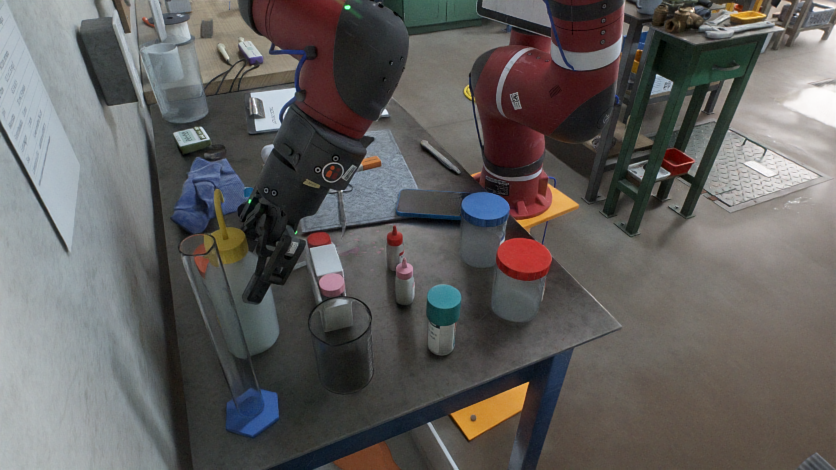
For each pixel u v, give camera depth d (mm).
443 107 3284
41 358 295
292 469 696
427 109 3258
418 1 4217
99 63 672
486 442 1503
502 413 1564
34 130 382
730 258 2157
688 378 1684
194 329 683
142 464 435
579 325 695
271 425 575
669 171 2242
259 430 564
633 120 2091
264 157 970
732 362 1735
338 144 502
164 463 511
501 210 735
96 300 434
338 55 492
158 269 813
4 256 283
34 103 400
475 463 1452
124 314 516
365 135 1104
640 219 2231
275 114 1179
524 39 991
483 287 751
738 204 2470
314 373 630
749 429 1541
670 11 1953
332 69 499
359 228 857
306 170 509
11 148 336
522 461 943
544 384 794
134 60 1368
